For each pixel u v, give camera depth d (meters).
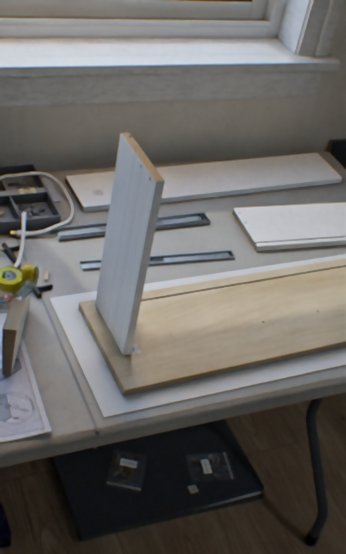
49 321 1.474
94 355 1.425
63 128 1.842
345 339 1.558
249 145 2.098
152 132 1.949
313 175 2.027
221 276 1.665
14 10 1.747
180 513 2.066
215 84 1.911
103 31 1.825
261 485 2.165
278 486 2.215
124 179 1.294
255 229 1.796
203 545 2.031
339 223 1.878
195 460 2.188
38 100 1.753
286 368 1.489
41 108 1.787
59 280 1.566
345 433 2.411
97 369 1.401
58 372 1.382
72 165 1.918
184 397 1.388
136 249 1.292
